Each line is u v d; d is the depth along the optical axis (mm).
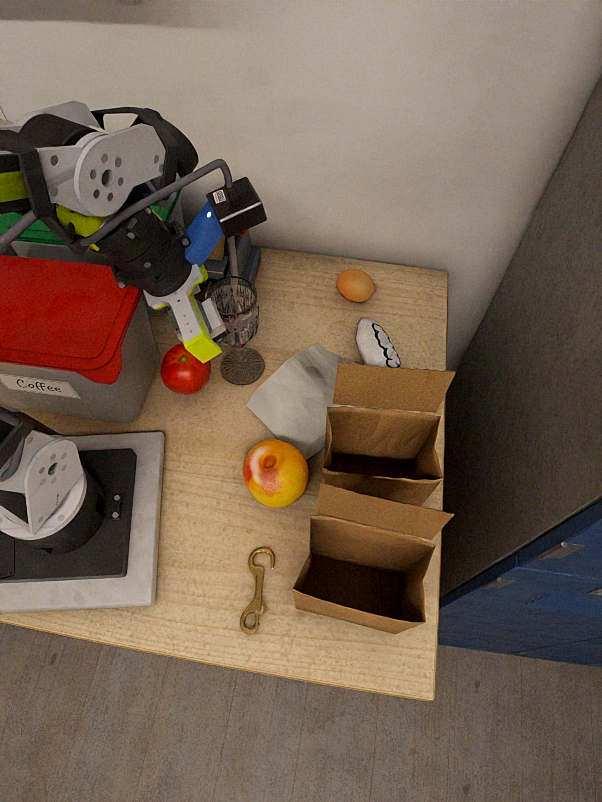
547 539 475
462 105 554
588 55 487
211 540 564
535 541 501
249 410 644
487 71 519
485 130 575
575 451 441
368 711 1255
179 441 621
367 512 419
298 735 1227
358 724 1241
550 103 535
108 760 1189
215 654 507
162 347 689
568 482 446
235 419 638
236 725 1234
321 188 681
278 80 562
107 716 1235
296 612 529
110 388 572
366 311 726
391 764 1199
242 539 565
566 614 718
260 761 1198
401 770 1193
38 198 298
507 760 1204
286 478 529
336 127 602
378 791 1171
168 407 644
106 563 517
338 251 775
